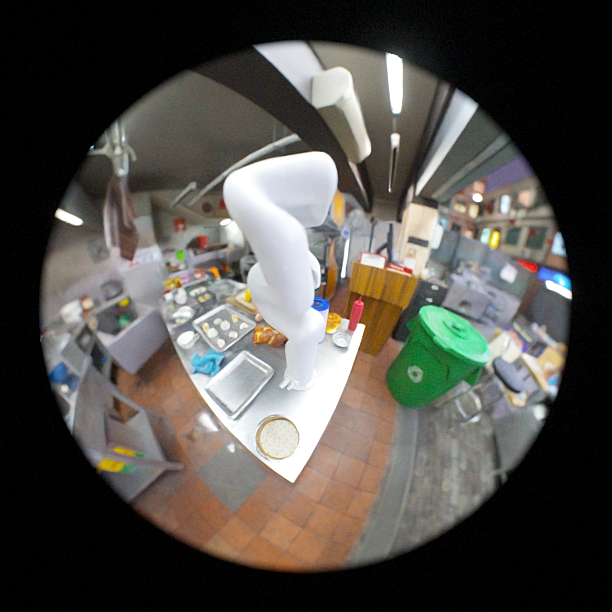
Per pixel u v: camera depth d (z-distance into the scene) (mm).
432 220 1008
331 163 123
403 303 950
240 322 729
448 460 351
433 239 1167
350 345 612
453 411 700
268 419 288
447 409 744
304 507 317
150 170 601
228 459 542
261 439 252
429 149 417
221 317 758
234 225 3357
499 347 737
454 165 292
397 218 2461
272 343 563
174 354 1277
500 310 1703
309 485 454
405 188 1473
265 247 152
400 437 681
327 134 442
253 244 157
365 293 1105
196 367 416
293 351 319
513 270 1150
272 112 264
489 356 384
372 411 929
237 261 4028
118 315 1024
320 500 358
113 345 485
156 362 1093
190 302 904
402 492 296
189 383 1014
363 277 1053
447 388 609
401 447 605
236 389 395
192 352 501
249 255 2739
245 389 401
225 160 1093
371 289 1060
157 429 515
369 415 901
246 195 116
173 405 763
